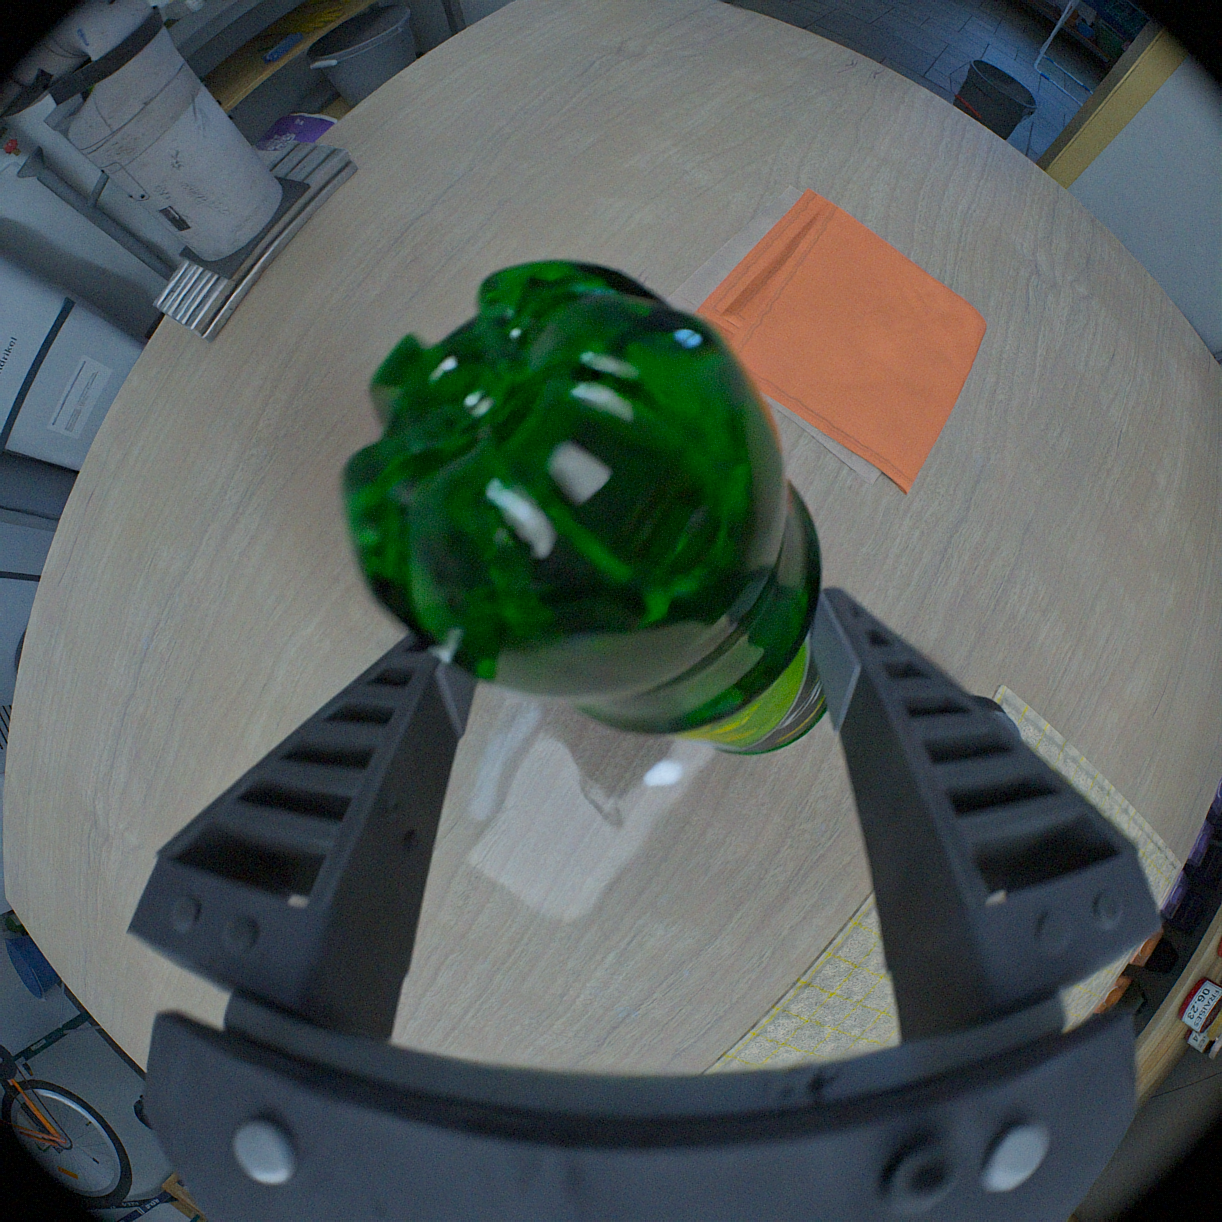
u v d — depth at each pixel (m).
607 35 0.343
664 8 0.345
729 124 0.331
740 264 0.317
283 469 0.326
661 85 0.336
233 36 0.571
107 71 0.079
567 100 0.337
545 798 0.311
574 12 0.347
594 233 0.328
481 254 0.329
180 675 0.322
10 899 0.320
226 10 0.315
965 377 0.306
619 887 0.307
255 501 0.326
